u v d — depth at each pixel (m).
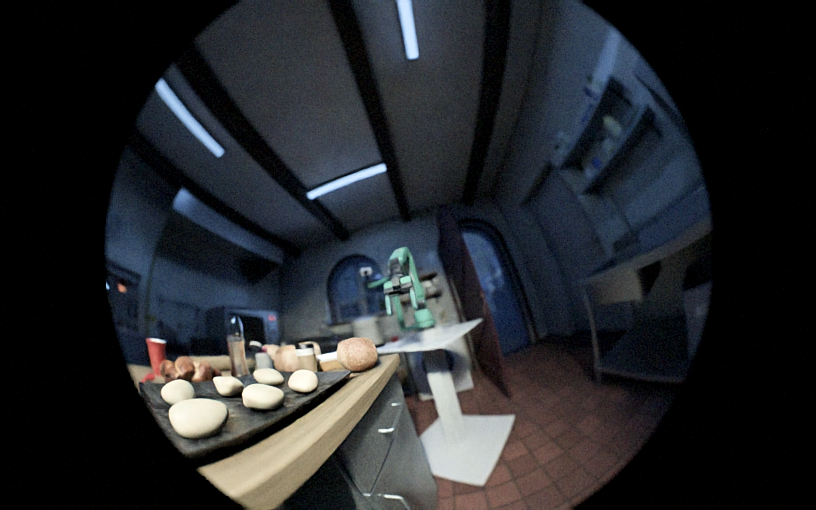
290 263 2.975
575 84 0.521
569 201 1.383
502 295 5.166
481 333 1.492
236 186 1.288
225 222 1.216
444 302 2.381
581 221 1.283
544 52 0.527
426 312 1.008
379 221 2.968
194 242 1.111
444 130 1.574
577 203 1.272
